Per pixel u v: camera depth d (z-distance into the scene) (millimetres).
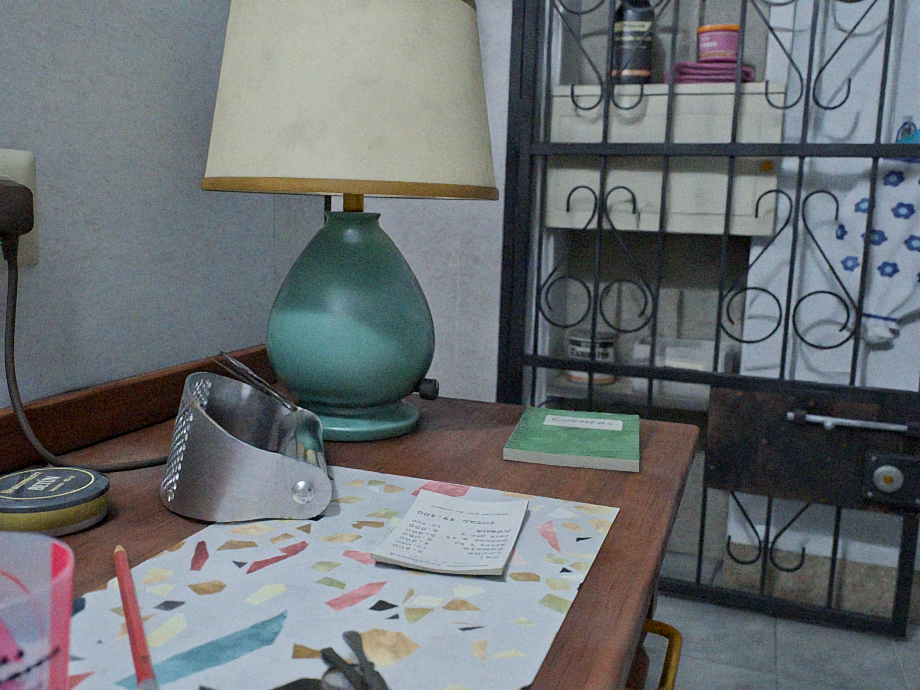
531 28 1765
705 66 1728
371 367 688
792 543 1807
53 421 632
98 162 691
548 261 1909
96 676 347
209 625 392
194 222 813
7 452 595
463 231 1942
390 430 717
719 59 1729
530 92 1783
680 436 761
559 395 1945
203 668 356
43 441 625
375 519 531
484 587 441
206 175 686
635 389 1898
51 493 495
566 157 1823
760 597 1742
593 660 375
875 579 1751
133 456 648
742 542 1843
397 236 2081
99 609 403
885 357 1699
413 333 707
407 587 438
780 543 1816
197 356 834
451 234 2032
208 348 850
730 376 1704
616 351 2064
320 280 693
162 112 758
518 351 1866
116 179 711
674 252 1987
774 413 1678
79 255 680
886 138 1648
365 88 614
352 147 613
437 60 639
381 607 415
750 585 1840
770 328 1766
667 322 2013
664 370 1752
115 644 372
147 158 745
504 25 1848
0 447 589
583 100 1797
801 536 1799
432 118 636
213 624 393
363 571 455
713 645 1629
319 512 528
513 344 1868
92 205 688
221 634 384
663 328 2018
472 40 679
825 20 1657
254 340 927
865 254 1591
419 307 722
